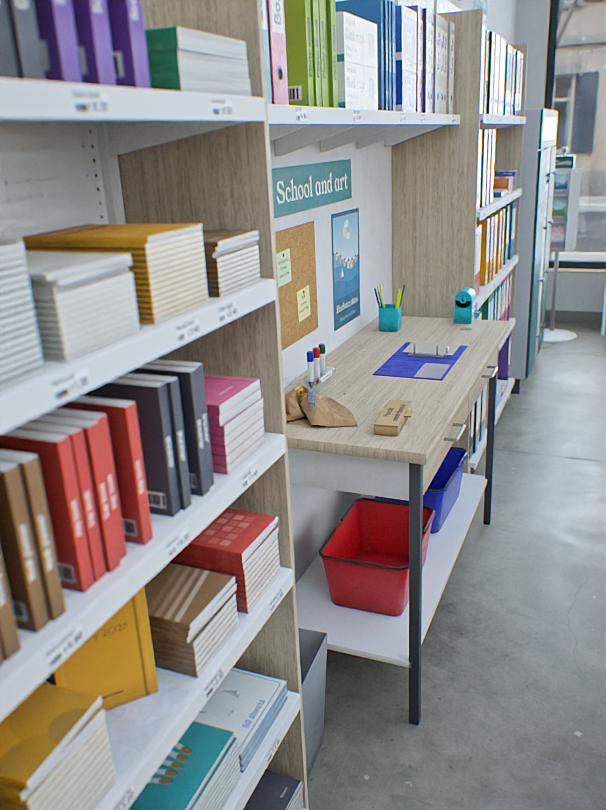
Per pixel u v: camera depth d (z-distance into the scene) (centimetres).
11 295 76.6
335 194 256.3
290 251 226.2
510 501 343.4
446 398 215.5
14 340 77.5
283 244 221.1
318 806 191.0
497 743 208.0
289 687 165.6
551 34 594.4
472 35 288.5
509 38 572.4
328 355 263.8
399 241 326.7
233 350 141.7
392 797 192.6
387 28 209.6
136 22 92.4
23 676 80.7
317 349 224.5
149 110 92.4
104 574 97.1
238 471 126.4
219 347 142.7
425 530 238.9
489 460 313.4
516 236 442.5
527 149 430.6
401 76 227.5
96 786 98.3
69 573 93.3
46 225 130.5
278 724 154.2
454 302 297.0
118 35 92.3
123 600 96.9
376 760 204.2
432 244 321.6
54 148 130.6
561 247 577.1
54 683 120.4
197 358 145.5
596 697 223.1
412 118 234.8
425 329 292.8
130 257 93.9
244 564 134.3
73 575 93.1
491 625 257.8
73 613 89.7
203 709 152.6
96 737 97.3
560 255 1000.5
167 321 103.1
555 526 320.0
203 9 121.9
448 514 288.8
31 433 89.4
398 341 277.5
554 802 189.0
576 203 566.5
